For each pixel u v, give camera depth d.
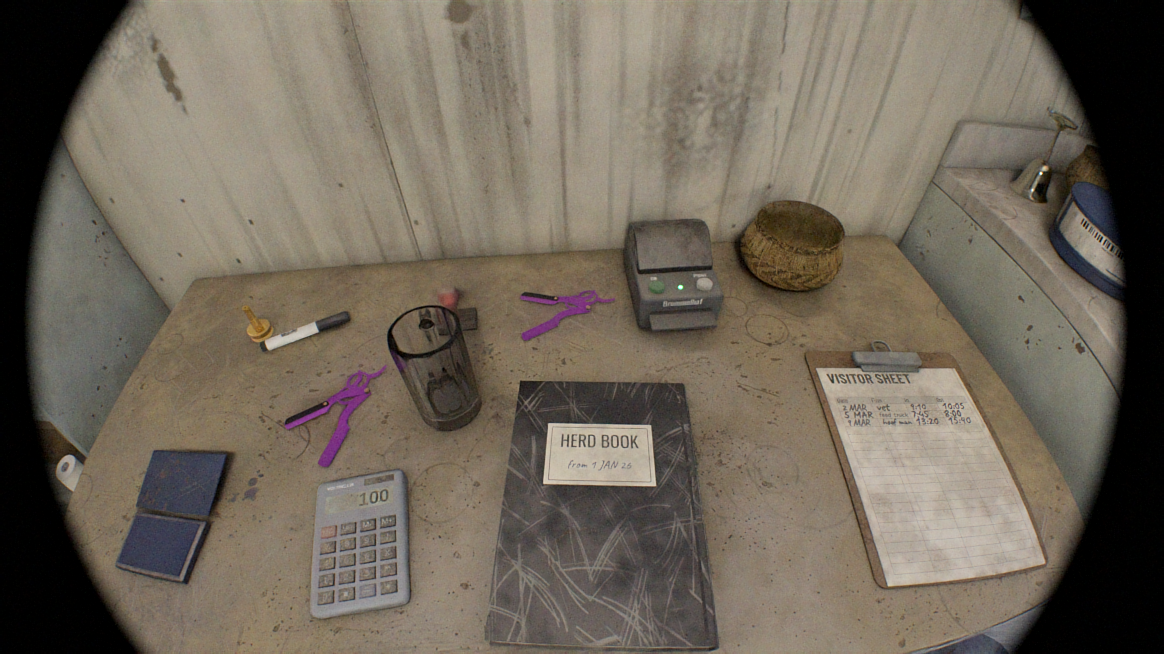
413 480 0.542
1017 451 0.534
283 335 0.687
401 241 0.803
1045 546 0.445
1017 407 0.579
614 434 0.545
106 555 0.461
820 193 0.788
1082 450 0.503
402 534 0.483
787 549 0.476
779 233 0.808
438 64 0.606
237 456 0.564
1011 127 0.686
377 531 0.484
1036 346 0.587
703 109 0.674
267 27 0.547
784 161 0.741
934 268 0.788
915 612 0.421
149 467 0.523
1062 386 0.543
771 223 0.800
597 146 0.706
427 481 0.541
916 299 0.732
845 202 0.803
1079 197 0.543
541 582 0.436
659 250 0.691
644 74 0.634
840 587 0.445
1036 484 0.500
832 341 0.675
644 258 0.690
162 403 0.621
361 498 0.508
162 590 0.443
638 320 0.692
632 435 0.543
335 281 0.797
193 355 0.685
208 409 0.614
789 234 0.805
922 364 0.635
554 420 0.560
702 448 0.563
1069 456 0.526
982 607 0.413
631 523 0.473
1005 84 0.648
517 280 0.786
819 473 0.534
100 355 0.690
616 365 0.654
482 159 0.708
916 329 0.686
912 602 0.428
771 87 0.654
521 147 0.699
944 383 0.608
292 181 0.706
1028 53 0.606
